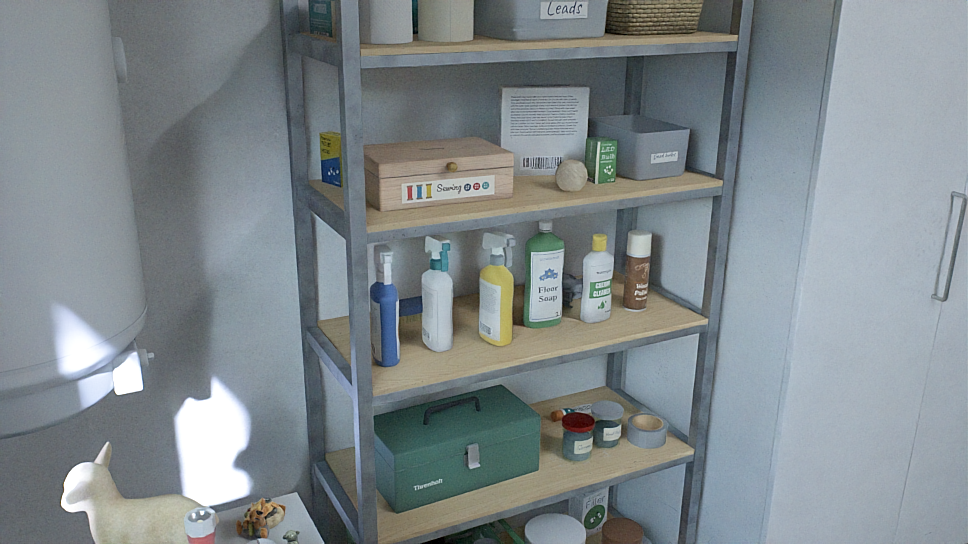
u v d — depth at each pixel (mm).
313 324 2034
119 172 1361
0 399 1289
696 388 2185
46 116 1203
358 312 1663
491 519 1984
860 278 2004
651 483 2549
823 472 2170
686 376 2329
